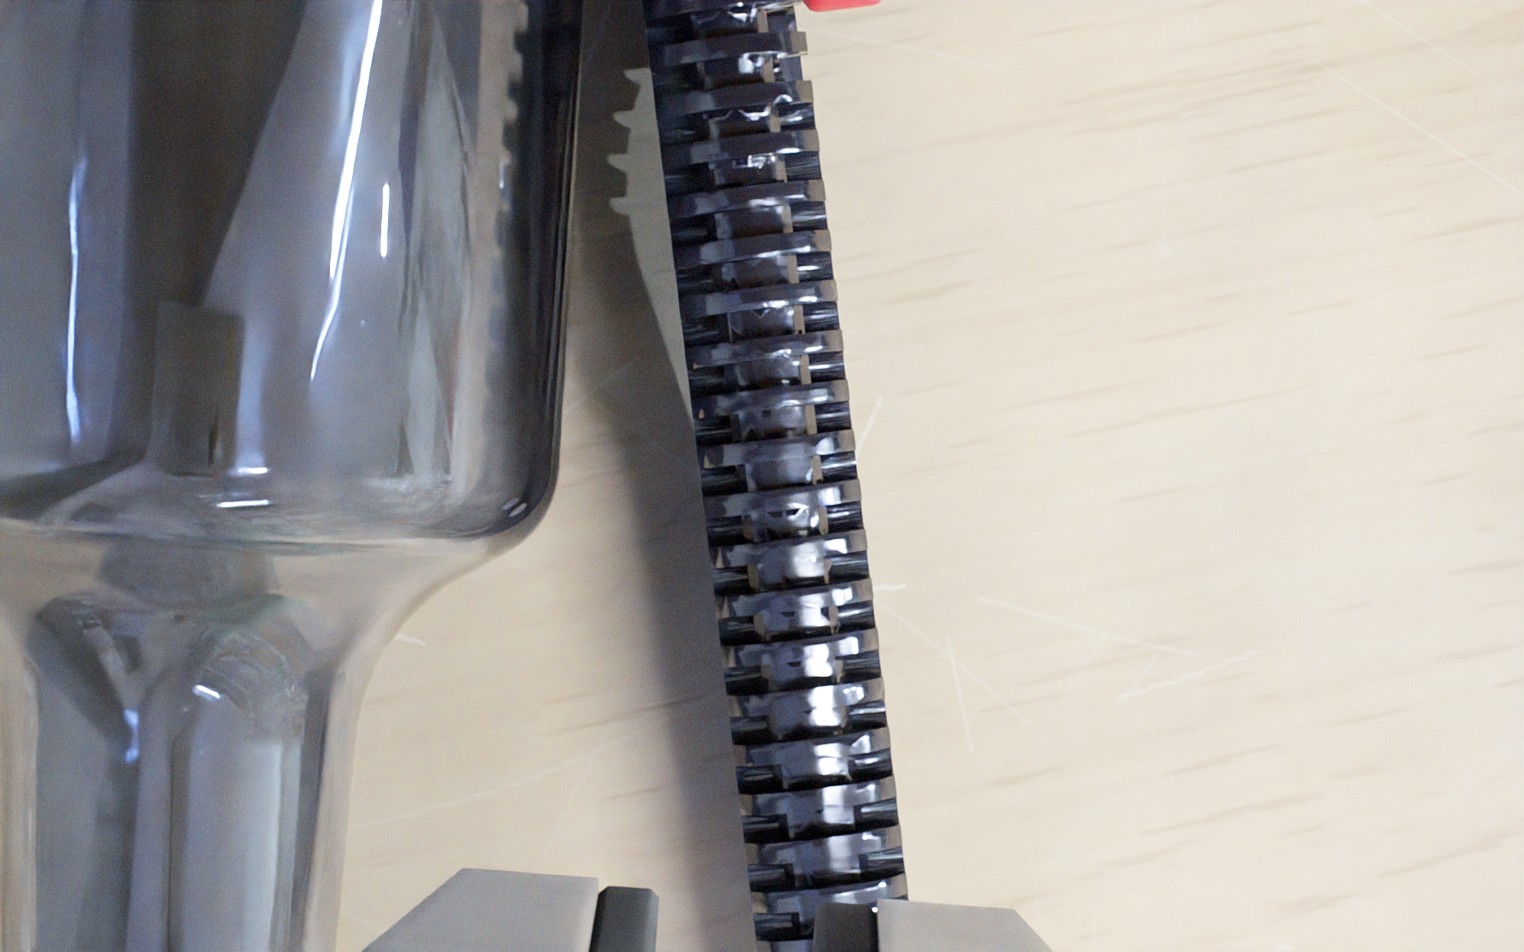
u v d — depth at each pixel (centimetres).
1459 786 36.0
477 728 36.1
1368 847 35.9
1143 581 36.2
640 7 36.8
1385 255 36.6
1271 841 35.9
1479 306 36.5
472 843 35.9
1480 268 36.6
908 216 36.6
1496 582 36.2
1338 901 35.9
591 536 36.3
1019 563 36.2
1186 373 36.5
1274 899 35.9
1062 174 36.7
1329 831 36.0
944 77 36.8
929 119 36.7
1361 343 36.5
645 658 36.1
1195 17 36.8
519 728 36.1
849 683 32.6
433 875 35.9
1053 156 36.7
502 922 12.6
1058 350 36.5
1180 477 36.3
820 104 36.7
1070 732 36.1
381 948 12.2
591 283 36.5
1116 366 36.5
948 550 36.3
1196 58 36.8
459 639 36.1
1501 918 35.9
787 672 32.8
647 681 36.1
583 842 35.9
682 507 36.3
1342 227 36.6
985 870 35.9
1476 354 36.5
